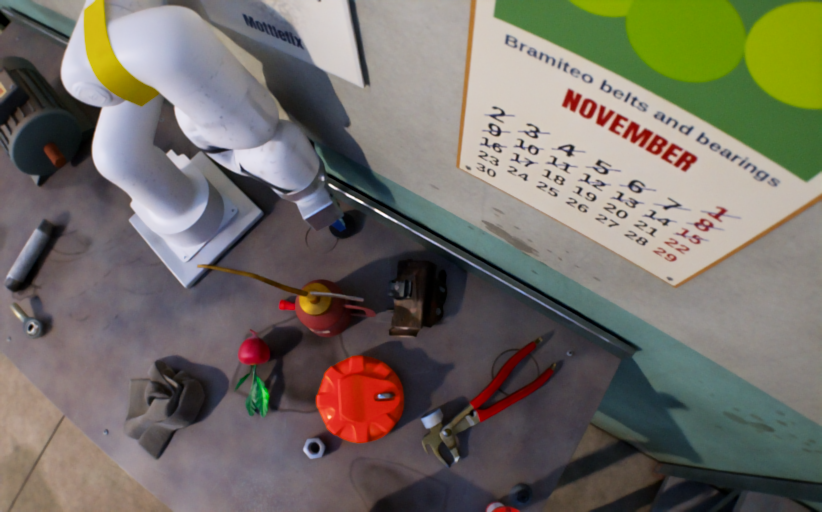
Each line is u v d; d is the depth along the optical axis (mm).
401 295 793
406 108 529
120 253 895
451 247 804
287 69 599
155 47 419
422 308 780
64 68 441
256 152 617
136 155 640
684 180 361
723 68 257
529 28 323
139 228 888
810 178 278
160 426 773
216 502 756
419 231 816
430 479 750
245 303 851
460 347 807
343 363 776
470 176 585
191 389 778
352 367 765
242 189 915
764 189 314
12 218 938
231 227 875
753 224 351
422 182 678
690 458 1236
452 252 802
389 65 474
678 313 573
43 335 858
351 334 825
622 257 525
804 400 555
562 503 1522
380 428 740
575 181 454
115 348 842
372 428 739
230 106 507
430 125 533
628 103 330
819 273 354
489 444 760
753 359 552
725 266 434
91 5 453
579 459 1559
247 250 879
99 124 630
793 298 404
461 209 684
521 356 773
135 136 635
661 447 1319
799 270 368
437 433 754
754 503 982
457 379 793
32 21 1043
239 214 882
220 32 604
